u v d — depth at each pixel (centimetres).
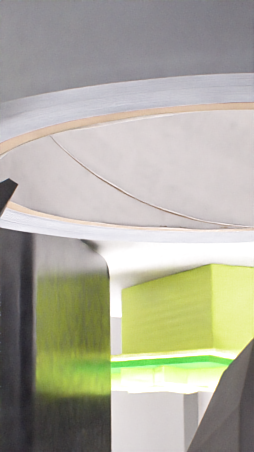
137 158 25.6
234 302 57.2
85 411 48.5
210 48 16.4
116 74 16.7
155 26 16.6
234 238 26.7
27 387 42.1
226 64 16.4
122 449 328.9
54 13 17.2
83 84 16.8
